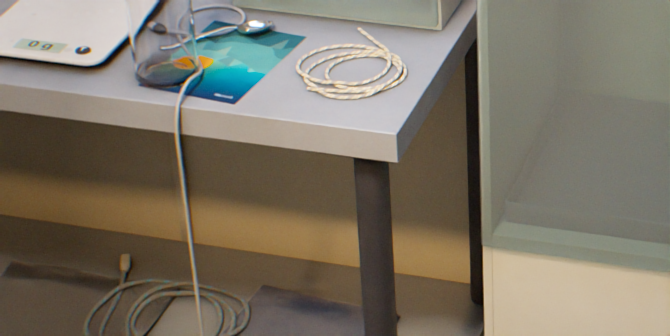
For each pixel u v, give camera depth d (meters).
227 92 2.111
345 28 2.247
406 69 2.148
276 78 2.139
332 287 2.757
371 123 2.047
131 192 2.887
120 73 2.153
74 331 2.657
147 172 2.858
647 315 2.292
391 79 2.118
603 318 2.312
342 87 2.113
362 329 2.648
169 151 2.826
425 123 2.677
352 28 2.247
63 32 2.205
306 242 2.845
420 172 2.723
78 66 2.169
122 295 2.733
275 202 2.822
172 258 2.827
